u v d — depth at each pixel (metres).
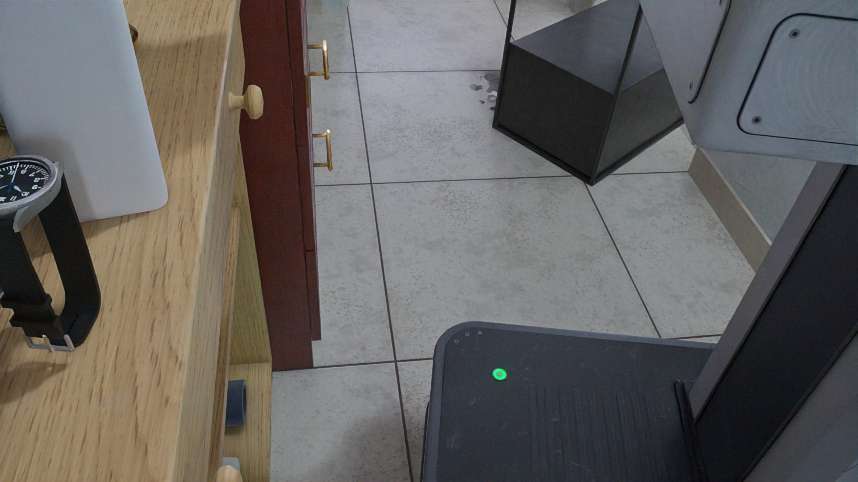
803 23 0.249
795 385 0.727
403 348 1.402
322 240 1.618
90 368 0.327
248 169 1.008
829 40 0.253
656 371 1.073
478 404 1.008
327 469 1.197
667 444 0.979
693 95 0.291
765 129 0.281
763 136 0.285
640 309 1.525
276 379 1.326
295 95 0.938
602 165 1.838
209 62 0.544
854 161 0.291
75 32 0.328
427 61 2.278
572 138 1.820
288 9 0.854
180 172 0.441
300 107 0.952
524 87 1.862
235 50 0.740
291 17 0.862
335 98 2.074
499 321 1.472
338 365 1.361
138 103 0.367
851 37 0.252
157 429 0.306
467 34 2.441
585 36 1.886
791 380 0.736
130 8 0.605
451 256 1.608
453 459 0.940
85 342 0.338
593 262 1.625
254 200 1.049
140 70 0.529
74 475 0.288
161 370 0.330
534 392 1.028
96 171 0.382
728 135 0.286
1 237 0.273
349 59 2.253
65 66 0.338
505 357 1.074
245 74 0.904
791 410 0.730
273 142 0.983
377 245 1.618
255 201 1.050
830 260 0.685
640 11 1.504
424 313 1.475
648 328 1.485
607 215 1.756
